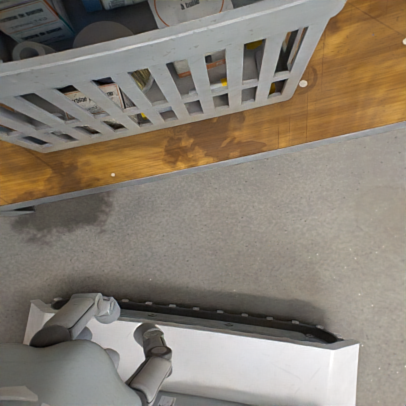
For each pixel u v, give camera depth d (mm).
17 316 634
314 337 555
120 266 619
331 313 582
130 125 453
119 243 621
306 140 478
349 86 475
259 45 477
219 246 604
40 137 438
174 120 467
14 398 120
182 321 541
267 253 595
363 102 473
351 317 579
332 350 452
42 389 125
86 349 143
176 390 469
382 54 473
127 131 476
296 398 454
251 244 598
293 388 455
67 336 158
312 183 592
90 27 429
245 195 602
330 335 545
